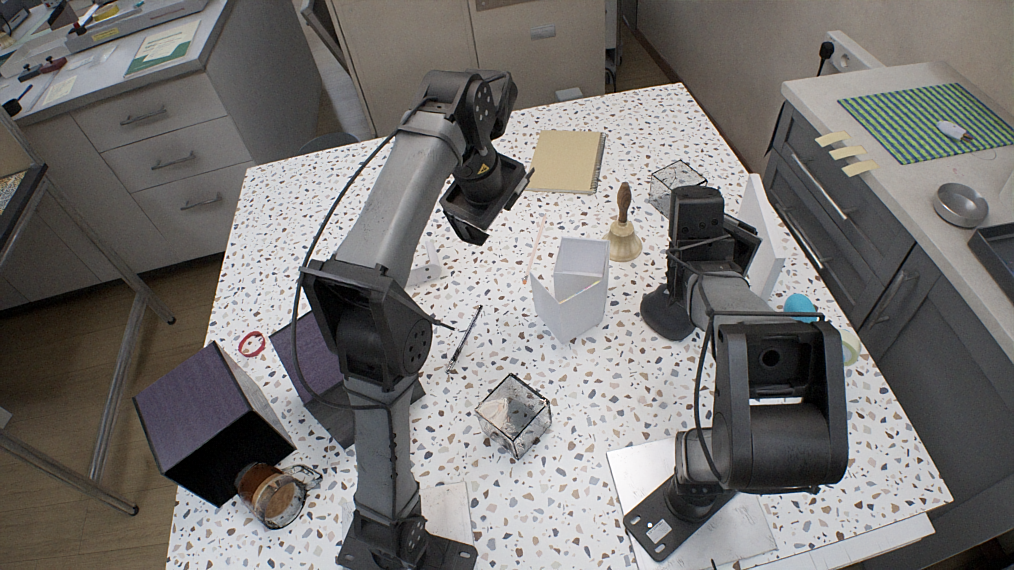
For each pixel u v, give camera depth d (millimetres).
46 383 1921
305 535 746
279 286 1062
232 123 1722
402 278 479
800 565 650
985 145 891
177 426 708
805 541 665
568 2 1364
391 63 1402
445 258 1057
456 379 885
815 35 1531
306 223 1172
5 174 1430
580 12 1391
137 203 1873
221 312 1036
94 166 1711
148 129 1663
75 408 1831
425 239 1097
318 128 2793
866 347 1020
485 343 923
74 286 2096
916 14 1130
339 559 703
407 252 482
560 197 1131
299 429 856
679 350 872
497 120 610
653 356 870
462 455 801
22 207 1323
